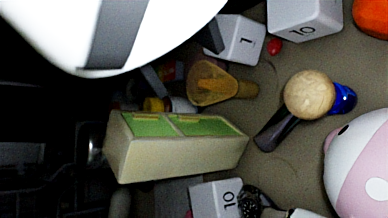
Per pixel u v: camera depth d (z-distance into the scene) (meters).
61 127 3.393
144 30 0.064
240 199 0.372
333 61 0.315
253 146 0.410
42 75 2.887
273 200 0.374
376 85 0.276
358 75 0.291
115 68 0.070
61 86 3.420
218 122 0.439
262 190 0.391
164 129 0.347
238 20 0.360
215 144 0.375
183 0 0.063
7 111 3.108
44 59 2.402
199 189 0.408
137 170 0.317
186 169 0.367
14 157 3.679
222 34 0.384
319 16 0.271
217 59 0.453
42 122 3.257
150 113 0.357
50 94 3.338
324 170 0.222
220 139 0.375
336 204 0.205
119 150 0.315
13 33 1.851
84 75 0.075
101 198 1.369
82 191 1.335
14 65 2.544
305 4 0.277
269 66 0.393
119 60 0.066
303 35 0.320
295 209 0.294
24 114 3.213
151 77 0.091
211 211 0.383
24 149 3.767
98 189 1.367
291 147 0.355
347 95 0.263
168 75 0.586
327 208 0.311
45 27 0.059
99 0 0.055
